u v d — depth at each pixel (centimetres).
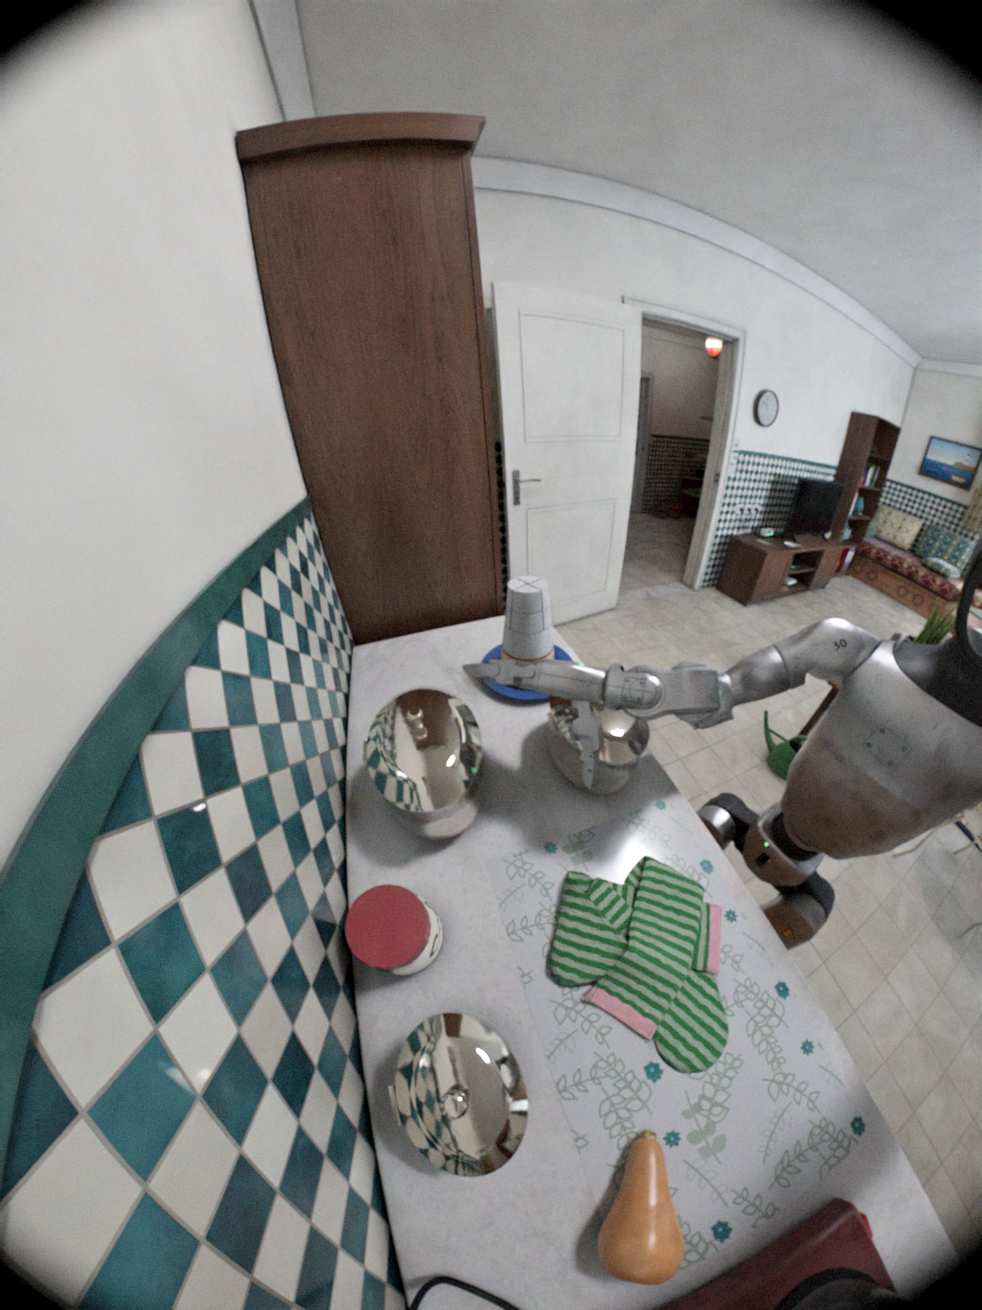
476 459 66.3
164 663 17.3
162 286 14.5
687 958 25.7
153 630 17.3
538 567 201.2
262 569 36.7
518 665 38.4
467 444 63.9
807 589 257.0
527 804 45.4
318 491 62.1
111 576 13.9
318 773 41.4
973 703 16.0
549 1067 20.7
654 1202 8.1
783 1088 13.7
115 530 14.2
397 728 40.5
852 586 263.7
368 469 62.2
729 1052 18.2
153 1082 6.2
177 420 20.0
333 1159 11.1
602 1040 22.0
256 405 37.4
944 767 17.7
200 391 23.1
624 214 93.2
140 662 15.3
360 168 26.0
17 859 5.8
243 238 27.0
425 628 89.1
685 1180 10.0
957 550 176.5
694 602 249.6
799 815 35.8
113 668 13.5
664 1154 12.3
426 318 46.7
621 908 31.2
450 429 61.2
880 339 137.1
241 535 31.9
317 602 58.9
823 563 233.8
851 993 52.2
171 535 19.9
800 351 148.0
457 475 67.5
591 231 99.4
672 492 462.6
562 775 48.6
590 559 212.8
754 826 46.1
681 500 450.0
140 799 13.4
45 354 7.2
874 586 257.9
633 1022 22.5
